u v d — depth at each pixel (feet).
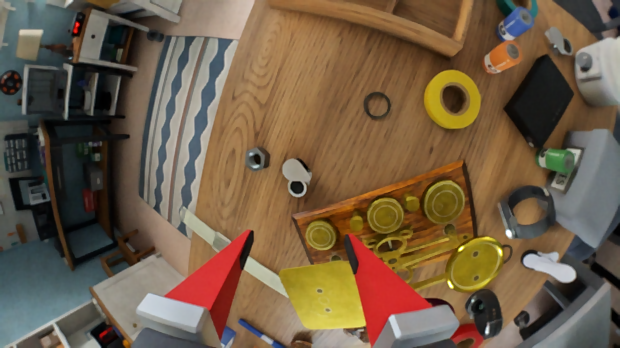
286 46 0.802
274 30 0.807
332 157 0.811
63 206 5.027
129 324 3.124
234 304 1.186
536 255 0.467
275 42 0.816
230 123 0.961
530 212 0.509
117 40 3.976
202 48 3.837
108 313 3.025
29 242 3.689
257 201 0.972
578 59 0.258
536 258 0.464
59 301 3.115
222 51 3.666
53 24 2.709
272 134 0.890
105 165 5.132
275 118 0.873
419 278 0.739
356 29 0.687
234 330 1.261
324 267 0.569
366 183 0.777
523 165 0.511
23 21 1.848
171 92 4.351
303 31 0.764
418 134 0.675
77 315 2.841
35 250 3.731
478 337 0.582
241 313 1.181
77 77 4.224
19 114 2.796
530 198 0.506
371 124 0.735
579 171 0.296
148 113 4.808
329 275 0.567
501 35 0.445
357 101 0.740
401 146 0.706
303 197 0.883
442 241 0.601
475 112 0.532
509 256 0.557
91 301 3.288
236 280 0.332
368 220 0.727
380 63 0.682
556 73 0.335
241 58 0.887
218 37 3.672
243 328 1.213
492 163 0.571
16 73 2.088
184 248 5.080
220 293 0.251
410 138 0.689
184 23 3.965
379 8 0.617
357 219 0.679
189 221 1.166
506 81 0.494
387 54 0.665
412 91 0.657
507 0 0.371
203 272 0.285
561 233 0.428
